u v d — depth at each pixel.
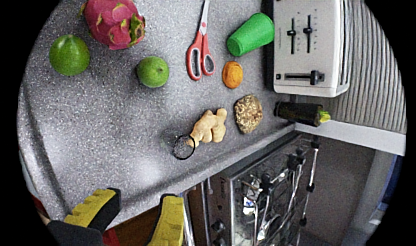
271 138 0.592
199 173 0.405
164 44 0.317
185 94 0.369
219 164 0.442
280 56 0.473
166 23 0.310
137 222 1.297
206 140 0.396
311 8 0.375
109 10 0.184
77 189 0.264
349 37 0.433
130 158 0.318
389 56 0.404
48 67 0.209
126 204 0.310
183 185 0.377
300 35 0.415
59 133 0.235
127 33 0.192
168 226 0.106
